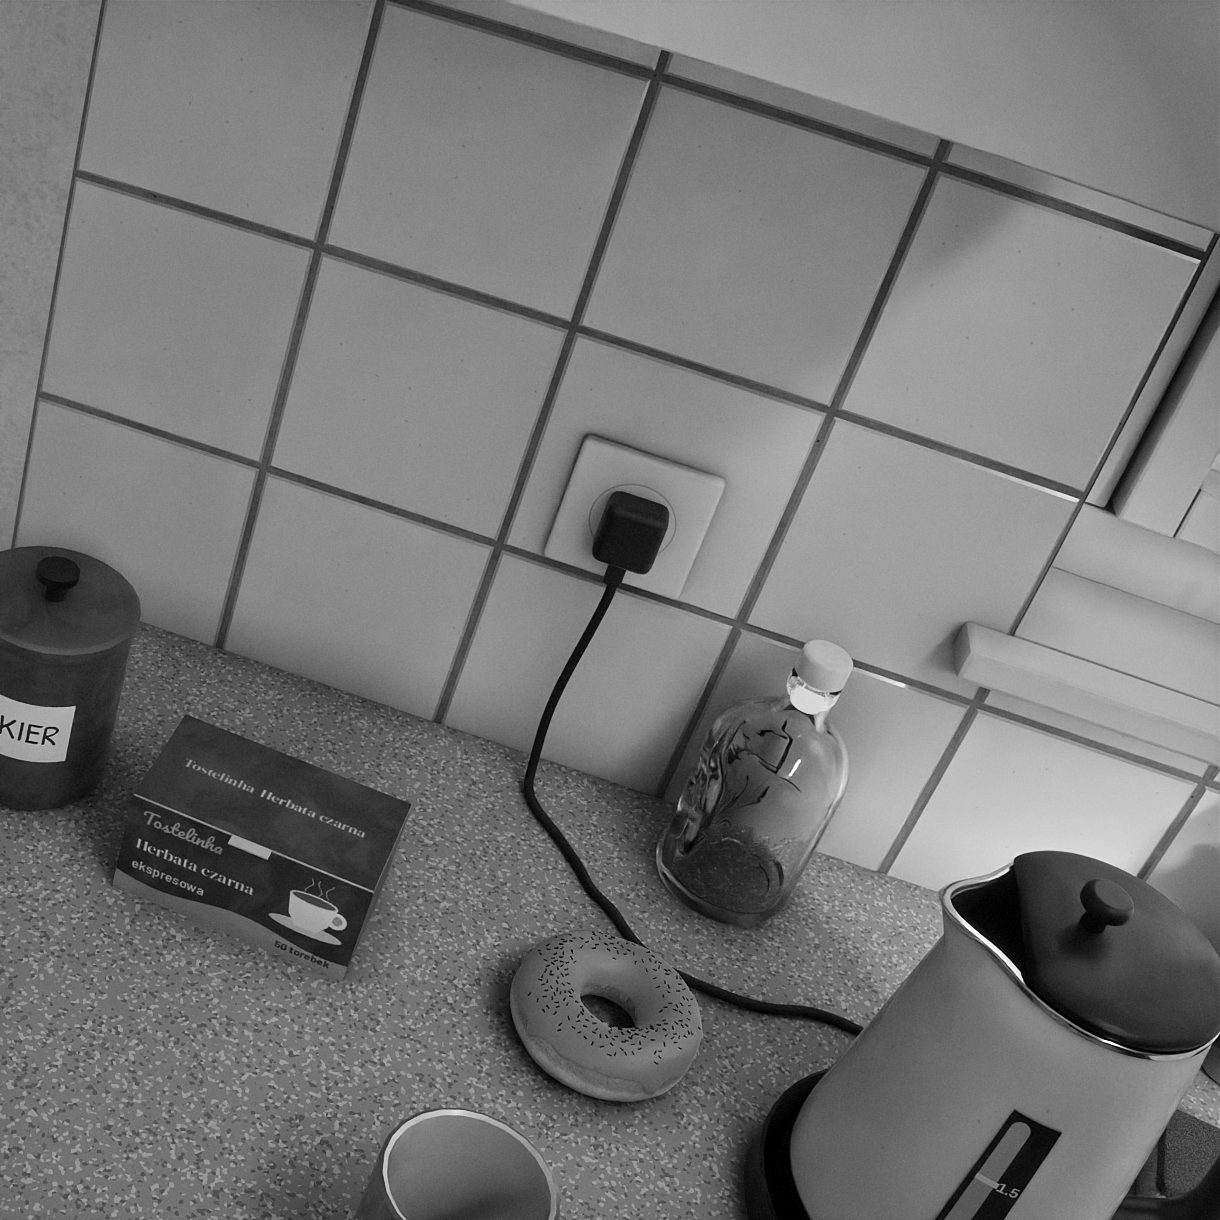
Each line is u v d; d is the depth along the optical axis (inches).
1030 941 28.62
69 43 38.25
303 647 44.45
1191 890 40.54
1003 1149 28.64
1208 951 29.11
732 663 41.15
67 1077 33.14
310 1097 33.87
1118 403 35.38
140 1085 33.33
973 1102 28.88
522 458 40.10
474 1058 35.48
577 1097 35.11
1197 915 40.83
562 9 22.16
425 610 42.86
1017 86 20.95
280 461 41.93
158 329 41.12
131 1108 32.84
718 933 39.94
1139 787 39.62
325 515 42.34
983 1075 28.69
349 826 36.51
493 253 37.85
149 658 44.27
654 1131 34.72
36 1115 32.28
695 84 34.85
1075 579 41.47
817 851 43.10
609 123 35.71
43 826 38.62
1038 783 40.36
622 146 35.87
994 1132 28.69
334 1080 34.34
